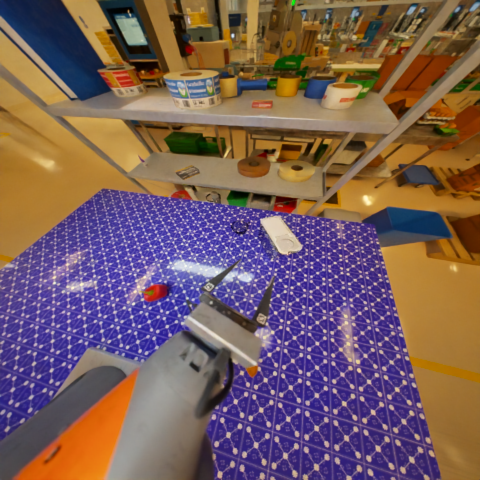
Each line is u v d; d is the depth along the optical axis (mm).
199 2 6104
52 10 423
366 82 415
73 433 95
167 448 90
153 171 876
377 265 557
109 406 105
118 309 497
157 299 476
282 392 375
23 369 416
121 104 500
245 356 112
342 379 386
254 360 112
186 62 2163
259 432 340
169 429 96
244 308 487
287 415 353
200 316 130
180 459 92
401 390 371
